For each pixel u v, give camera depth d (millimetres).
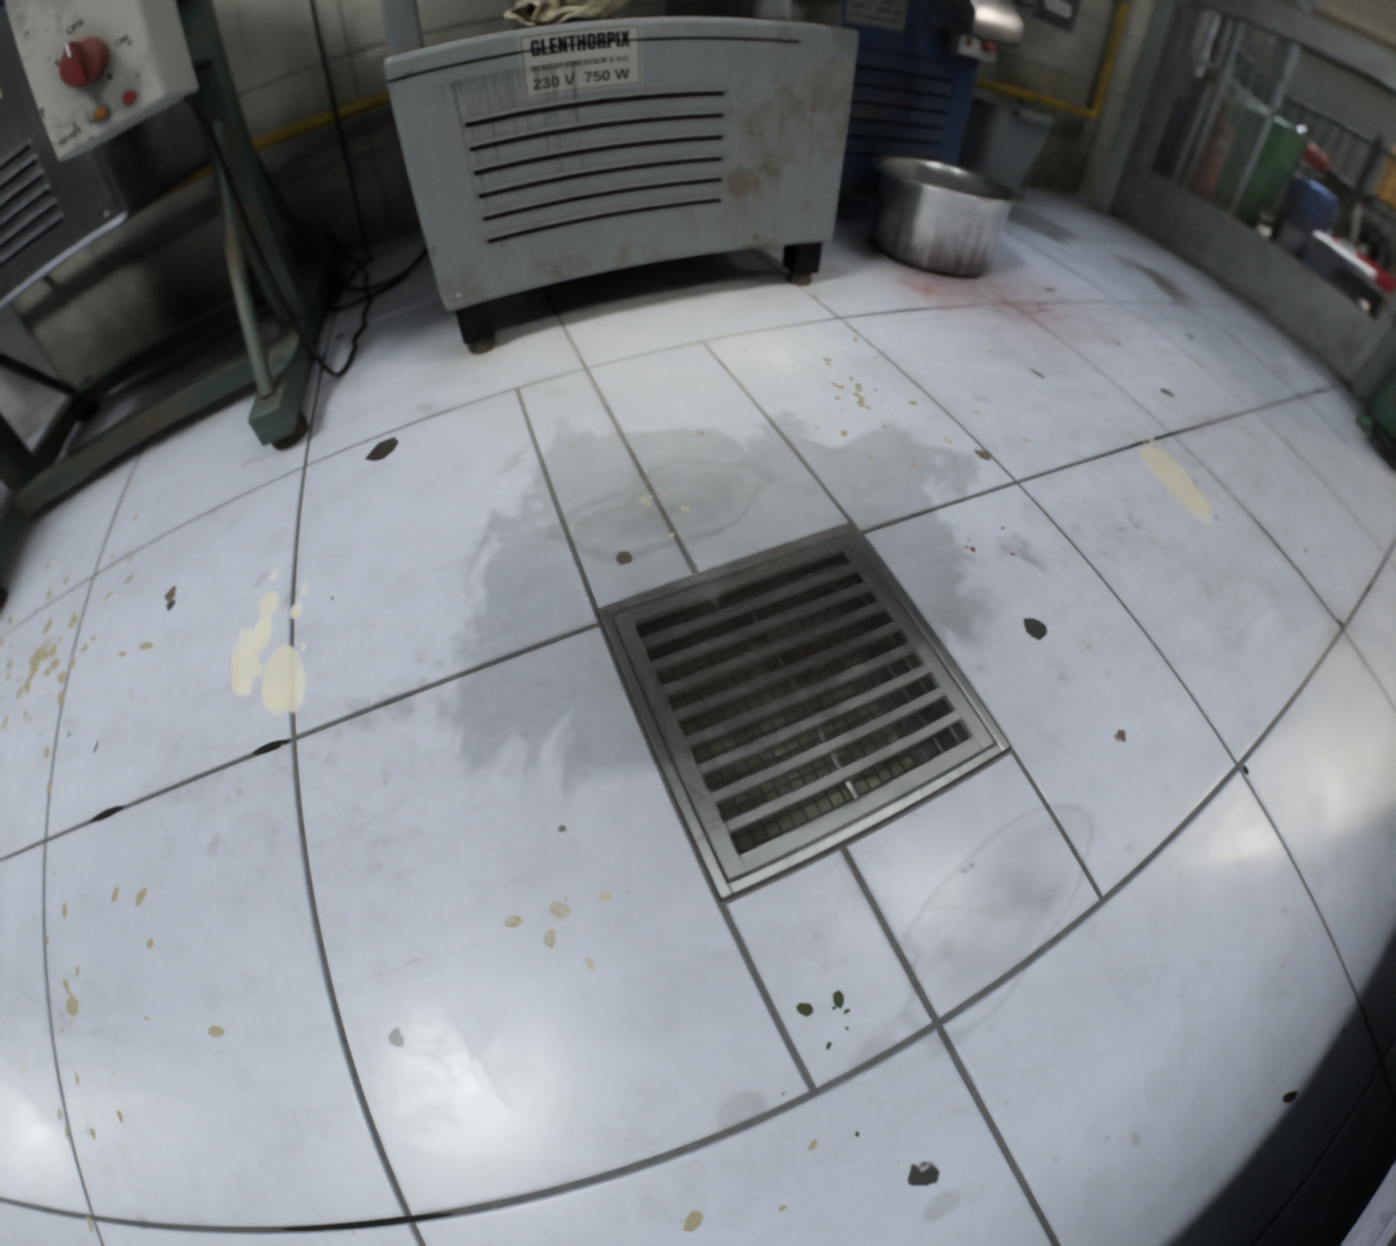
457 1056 246
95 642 374
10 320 459
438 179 411
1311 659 404
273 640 387
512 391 561
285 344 546
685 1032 264
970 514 477
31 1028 172
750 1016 270
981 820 332
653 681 379
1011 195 702
